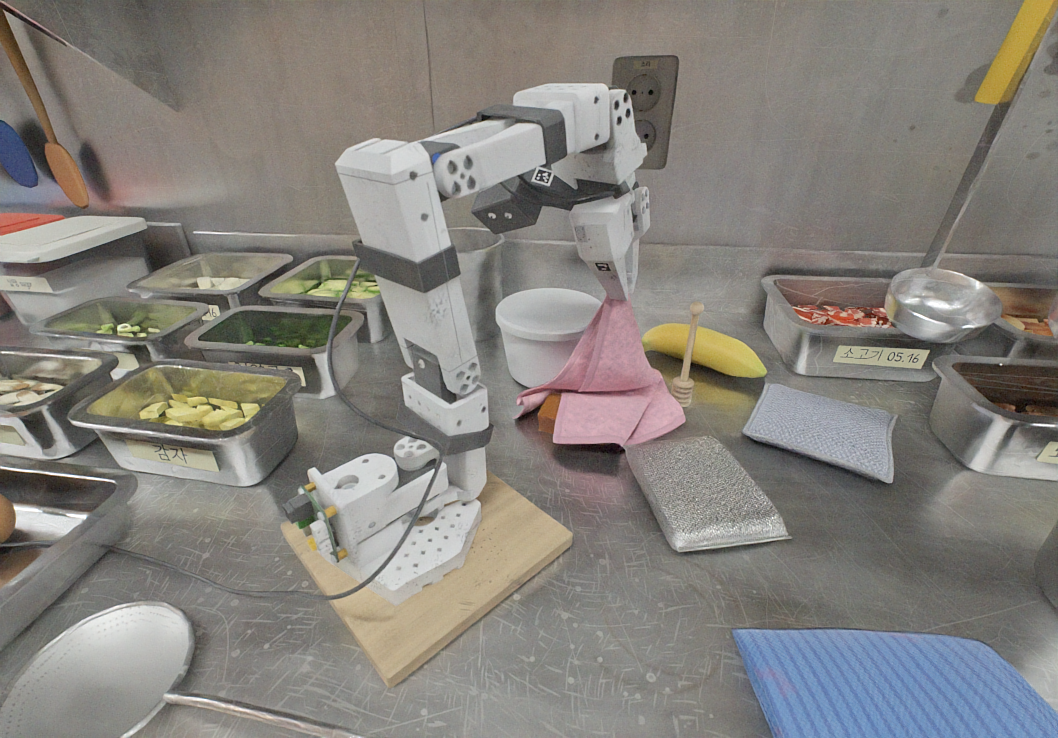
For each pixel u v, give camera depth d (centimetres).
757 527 36.3
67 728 27.6
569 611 33.2
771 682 27.7
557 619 32.7
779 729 26.2
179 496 43.1
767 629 31.1
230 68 70.0
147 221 84.9
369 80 67.3
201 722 28.0
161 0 67.5
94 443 49.7
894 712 26.4
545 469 45.0
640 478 41.9
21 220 79.4
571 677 29.5
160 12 68.2
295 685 29.5
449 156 25.3
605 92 30.9
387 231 26.3
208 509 41.8
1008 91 31.5
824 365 55.5
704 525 36.3
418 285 26.7
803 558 36.2
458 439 32.2
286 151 74.3
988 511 39.5
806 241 66.7
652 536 38.3
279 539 38.9
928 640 30.3
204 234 82.1
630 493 42.2
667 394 52.4
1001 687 27.5
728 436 48.2
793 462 44.9
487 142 26.6
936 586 34.1
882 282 63.2
